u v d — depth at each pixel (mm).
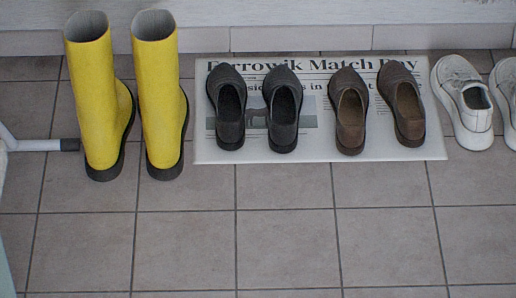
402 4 2493
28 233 2175
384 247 2152
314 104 2440
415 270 2111
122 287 2081
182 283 2088
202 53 2563
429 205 2229
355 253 2141
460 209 2222
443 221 2199
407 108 2403
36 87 2479
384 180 2278
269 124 2326
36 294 2068
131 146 2347
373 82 2492
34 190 2257
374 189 2260
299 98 2404
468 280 2094
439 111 2425
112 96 2156
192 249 2147
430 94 2464
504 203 2233
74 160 2317
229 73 2455
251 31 2523
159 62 2044
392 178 2282
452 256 2135
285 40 2544
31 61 2543
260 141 2358
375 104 2440
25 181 2274
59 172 2293
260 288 2081
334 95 2415
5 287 1201
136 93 2465
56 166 2305
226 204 2231
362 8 2499
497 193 2252
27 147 2319
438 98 2448
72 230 2181
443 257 2134
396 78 2428
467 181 2276
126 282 2090
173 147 2220
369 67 2528
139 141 2358
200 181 2276
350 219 2203
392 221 2199
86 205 2228
